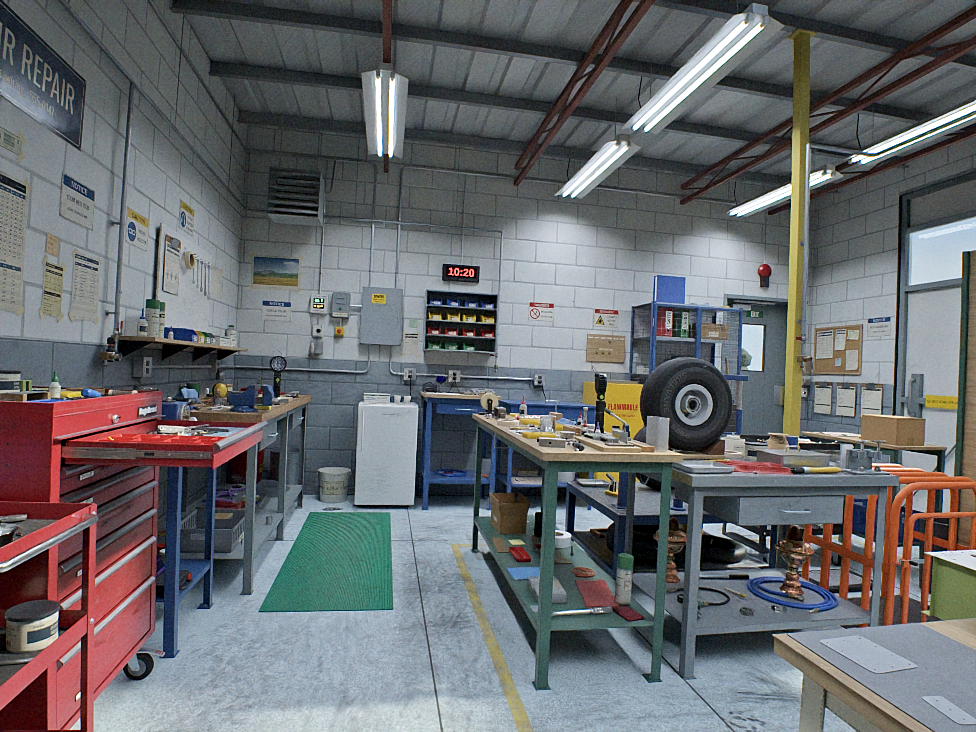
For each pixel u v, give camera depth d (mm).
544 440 2113
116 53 2433
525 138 4766
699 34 3171
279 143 4768
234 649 2159
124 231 2630
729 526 4367
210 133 3780
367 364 4894
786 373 2950
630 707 1898
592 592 2364
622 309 5326
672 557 2598
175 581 2071
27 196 1886
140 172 2759
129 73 2570
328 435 4851
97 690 1551
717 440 2546
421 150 4984
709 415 2510
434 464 5014
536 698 1934
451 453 5041
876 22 2938
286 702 1835
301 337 4807
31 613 1168
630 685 2038
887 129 4184
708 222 5485
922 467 4449
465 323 4959
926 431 4432
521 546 2967
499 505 3419
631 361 5288
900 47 3061
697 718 1843
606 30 2969
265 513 3508
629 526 2636
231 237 4438
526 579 2484
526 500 3272
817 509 2204
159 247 2993
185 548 2715
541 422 2595
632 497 2677
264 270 4749
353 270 4885
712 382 2505
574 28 3185
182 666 2011
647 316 5371
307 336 4816
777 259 5623
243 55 3645
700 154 4927
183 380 3525
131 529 1770
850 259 5226
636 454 2021
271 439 3117
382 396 4723
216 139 3916
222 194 4139
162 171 3032
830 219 5488
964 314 2838
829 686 671
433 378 5010
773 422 5749
